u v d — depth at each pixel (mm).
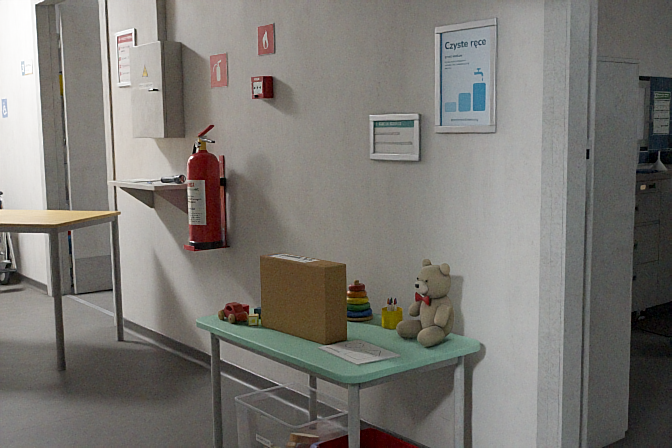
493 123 2352
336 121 2951
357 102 2847
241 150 3491
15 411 3317
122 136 4472
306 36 3050
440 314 2363
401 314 2598
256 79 3258
